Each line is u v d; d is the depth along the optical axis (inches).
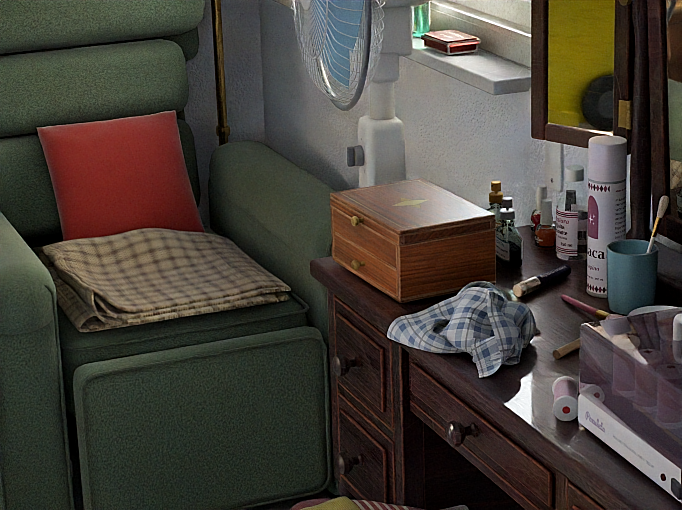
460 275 94.53
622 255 89.87
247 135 162.19
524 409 79.75
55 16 141.10
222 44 152.14
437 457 95.85
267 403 125.02
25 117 141.94
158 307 123.58
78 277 126.09
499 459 83.50
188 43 149.76
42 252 134.50
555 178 110.29
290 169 138.56
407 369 93.24
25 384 119.43
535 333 88.69
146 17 144.02
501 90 109.37
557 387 79.64
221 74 152.74
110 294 126.29
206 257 133.77
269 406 125.15
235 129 161.57
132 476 122.58
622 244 92.08
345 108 108.18
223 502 125.94
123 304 123.75
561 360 85.29
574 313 91.51
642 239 96.09
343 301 99.65
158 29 145.11
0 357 118.25
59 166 139.93
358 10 101.20
